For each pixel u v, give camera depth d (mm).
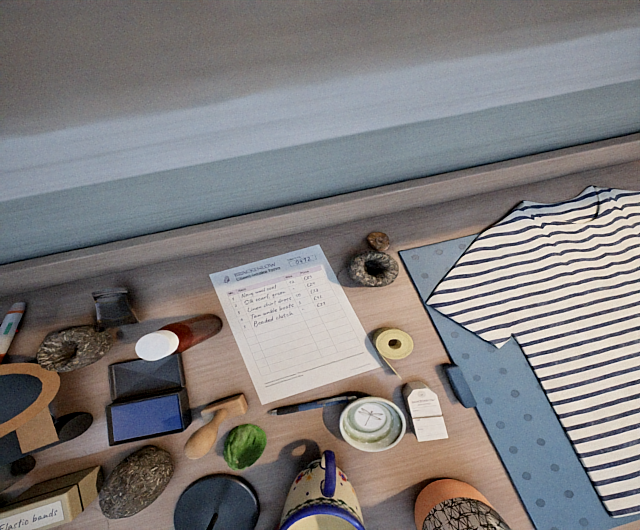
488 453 255
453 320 282
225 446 240
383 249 293
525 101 146
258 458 241
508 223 309
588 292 287
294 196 213
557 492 243
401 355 262
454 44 94
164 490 245
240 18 69
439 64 102
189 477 247
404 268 301
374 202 247
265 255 304
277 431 258
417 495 246
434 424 245
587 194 323
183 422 246
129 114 92
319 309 288
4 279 221
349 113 120
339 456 253
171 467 240
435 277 294
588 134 226
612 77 141
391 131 145
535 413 260
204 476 248
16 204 132
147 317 284
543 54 110
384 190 228
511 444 253
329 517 223
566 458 250
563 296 286
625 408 258
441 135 164
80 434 241
